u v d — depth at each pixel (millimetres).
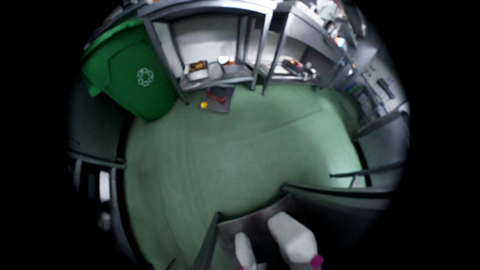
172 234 260
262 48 506
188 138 645
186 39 556
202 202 436
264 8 216
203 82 694
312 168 566
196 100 845
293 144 671
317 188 245
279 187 506
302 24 244
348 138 746
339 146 675
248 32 640
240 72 806
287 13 203
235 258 154
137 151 528
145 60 306
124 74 221
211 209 418
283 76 864
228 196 472
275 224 228
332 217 128
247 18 502
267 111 822
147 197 364
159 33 356
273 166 581
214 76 746
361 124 1015
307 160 602
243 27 602
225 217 397
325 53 455
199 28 500
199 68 702
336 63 573
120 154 464
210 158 588
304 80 918
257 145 654
